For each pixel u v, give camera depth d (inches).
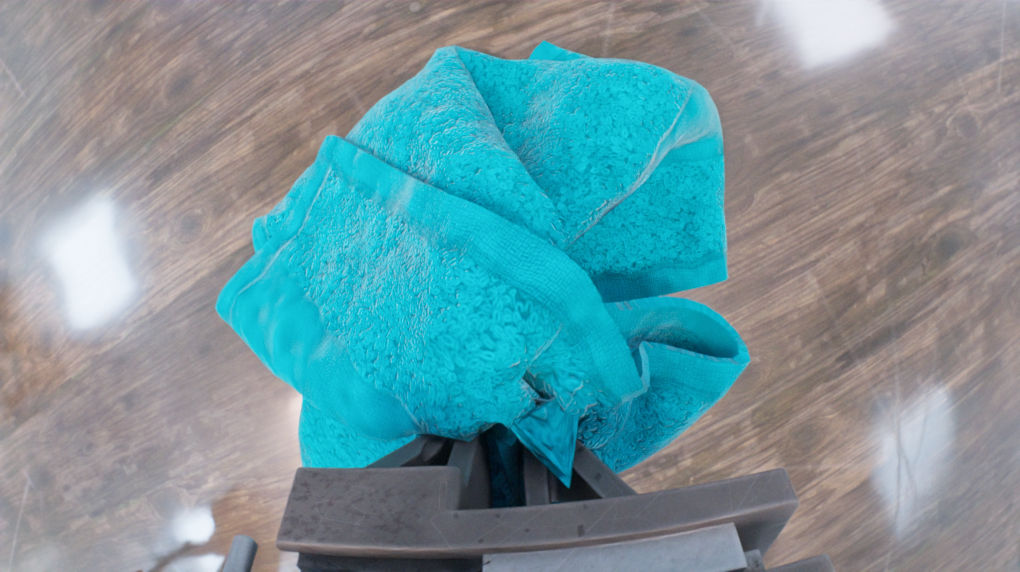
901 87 6.77
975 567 7.37
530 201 4.52
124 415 8.00
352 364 4.64
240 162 7.48
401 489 2.99
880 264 7.06
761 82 6.95
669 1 6.93
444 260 4.12
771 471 2.72
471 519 2.77
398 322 4.37
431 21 7.15
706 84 7.02
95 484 8.22
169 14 7.33
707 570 2.36
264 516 7.96
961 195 6.84
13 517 8.61
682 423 5.06
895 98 6.80
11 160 7.77
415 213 4.73
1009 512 7.22
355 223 5.63
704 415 7.42
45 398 8.15
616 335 4.09
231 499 7.98
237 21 7.29
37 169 7.74
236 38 7.31
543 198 4.58
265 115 7.39
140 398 7.94
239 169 7.49
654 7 6.95
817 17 6.78
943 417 7.18
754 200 7.12
